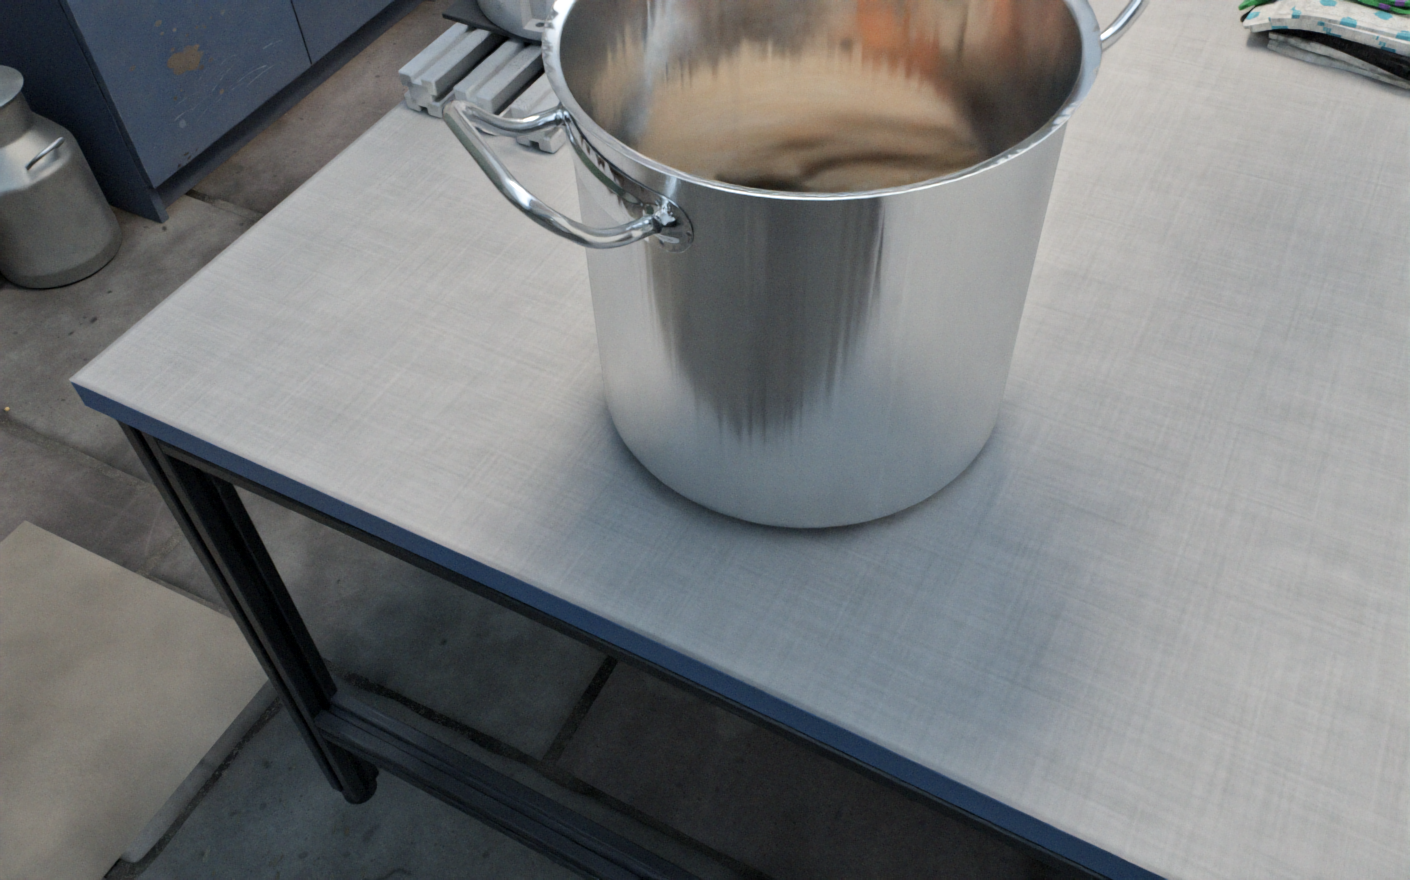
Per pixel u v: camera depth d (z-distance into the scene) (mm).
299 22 2307
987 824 727
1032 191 645
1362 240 975
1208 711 711
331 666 1586
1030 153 617
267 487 918
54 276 2069
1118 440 847
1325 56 1138
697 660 745
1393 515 798
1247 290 942
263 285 988
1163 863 654
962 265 640
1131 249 978
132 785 1477
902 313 648
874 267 618
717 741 1488
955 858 1386
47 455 1842
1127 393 876
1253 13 1159
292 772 1485
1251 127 1078
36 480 1809
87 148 2135
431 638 1601
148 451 985
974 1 765
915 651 742
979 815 702
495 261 998
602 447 860
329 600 1648
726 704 789
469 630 1607
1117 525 800
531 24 1130
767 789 1446
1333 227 986
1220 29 1182
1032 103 750
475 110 658
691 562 791
